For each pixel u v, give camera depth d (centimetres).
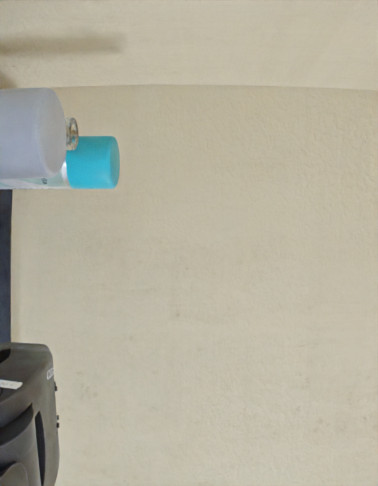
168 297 72.4
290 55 59.3
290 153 71.6
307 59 60.4
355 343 71.1
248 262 71.9
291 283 71.5
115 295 72.7
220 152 72.1
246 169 71.9
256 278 71.8
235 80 69.9
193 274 72.2
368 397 70.9
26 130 26.9
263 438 71.6
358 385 71.0
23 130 26.9
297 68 63.8
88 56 60.8
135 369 72.6
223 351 72.0
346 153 71.2
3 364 22.8
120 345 72.7
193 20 50.3
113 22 50.8
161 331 72.4
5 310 68.5
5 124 26.8
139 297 72.6
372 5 44.8
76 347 73.0
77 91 73.1
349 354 71.1
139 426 72.5
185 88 72.4
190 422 72.1
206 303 72.1
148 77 69.2
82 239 73.0
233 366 71.9
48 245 73.2
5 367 22.4
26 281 73.4
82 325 72.9
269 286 71.7
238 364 71.9
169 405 72.3
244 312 71.8
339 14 47.3
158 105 72.6
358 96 71.2
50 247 73.2
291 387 71.5
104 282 72.8
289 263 71.6
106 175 49.5
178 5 46.9
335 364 71.2
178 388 72.2
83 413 72.9
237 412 71.8
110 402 72.7
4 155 27.6
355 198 71.2
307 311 71.4
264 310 71.7
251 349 71.8
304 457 71.3
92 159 48.8
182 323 72.3
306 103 71.5
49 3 46.0
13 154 27.5
